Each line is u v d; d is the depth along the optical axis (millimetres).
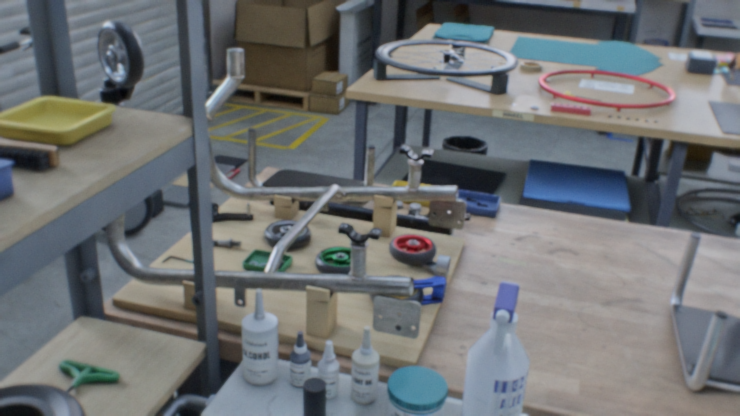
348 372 1204
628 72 3300
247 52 5462
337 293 1248
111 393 1084
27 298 2977
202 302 1184
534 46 3722
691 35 5542
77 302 1257
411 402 1036
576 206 2861
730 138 2519
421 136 5024
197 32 1003
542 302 1407
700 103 2898
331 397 1121
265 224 1620
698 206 3075
